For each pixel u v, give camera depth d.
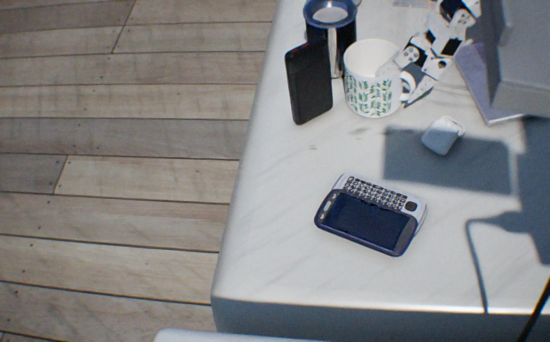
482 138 0.981
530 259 0.850
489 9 0.364
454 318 0.824
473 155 0.963
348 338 0.859
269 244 0.906
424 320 0.830
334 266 0.876
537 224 0.881
